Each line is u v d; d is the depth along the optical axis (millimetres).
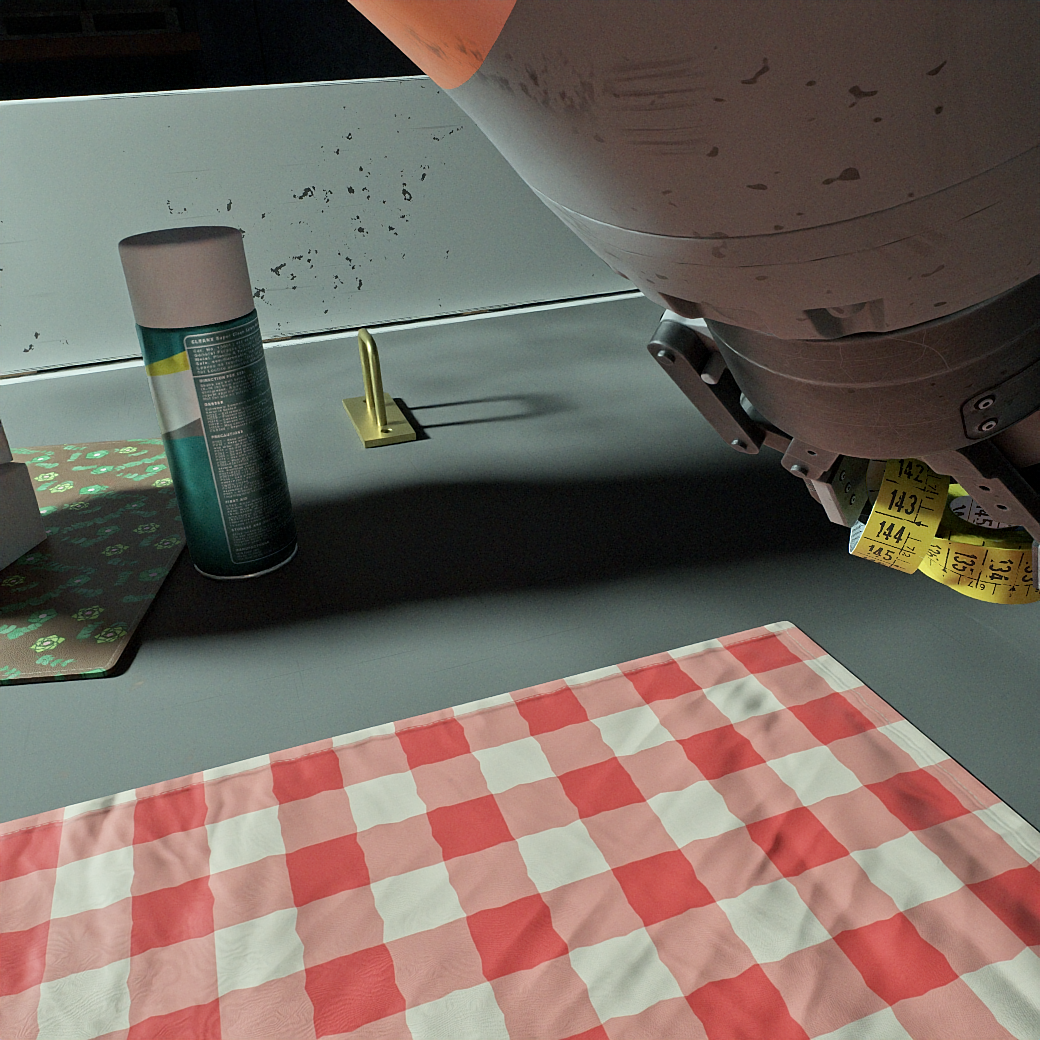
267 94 918
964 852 328
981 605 472
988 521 317
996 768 366
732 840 339
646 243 118
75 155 885
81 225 909
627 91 88
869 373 155
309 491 647
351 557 555
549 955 300
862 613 471
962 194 100
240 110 916
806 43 80
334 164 964
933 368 153
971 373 155
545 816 355
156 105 891
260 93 916
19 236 895
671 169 100
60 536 594
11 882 340
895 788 358
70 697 442
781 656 440
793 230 106
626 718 405
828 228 104
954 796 353
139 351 972
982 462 205
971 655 434
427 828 353
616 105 91
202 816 365
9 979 302
